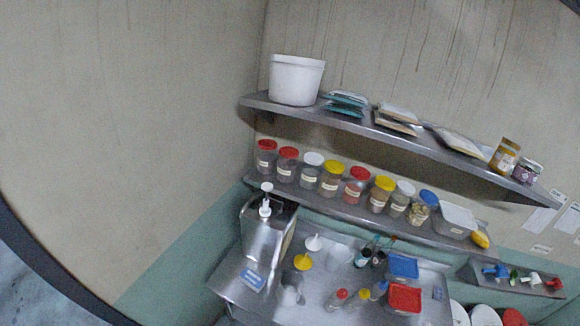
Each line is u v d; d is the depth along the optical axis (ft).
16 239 0.455
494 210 2.265
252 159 3.610
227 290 2.644
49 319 2.193
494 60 1.493
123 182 1.267
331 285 2.954
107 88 0.937
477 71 1.664
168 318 2.129
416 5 1.629
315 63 1.806
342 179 3.128
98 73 0.838
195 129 1.956
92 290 1.013
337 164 2.601
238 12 1.851
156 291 1.846
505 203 2.130
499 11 1.181
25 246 0.507
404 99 2.240
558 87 1.112
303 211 3.819
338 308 2.598
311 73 1.857
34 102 0.512
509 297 2.755
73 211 0.869
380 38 2.002
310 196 2.708
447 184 2.476
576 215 1.395
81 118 0.824
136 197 1.426
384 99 2.347
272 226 2.596
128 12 0.838
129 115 1.175
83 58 0.706
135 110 1.212
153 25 1.061
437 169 2.452
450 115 2.065
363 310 2.571
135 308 1.512
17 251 0.451
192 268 2.564
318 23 2.180
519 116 1.590
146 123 1.349
